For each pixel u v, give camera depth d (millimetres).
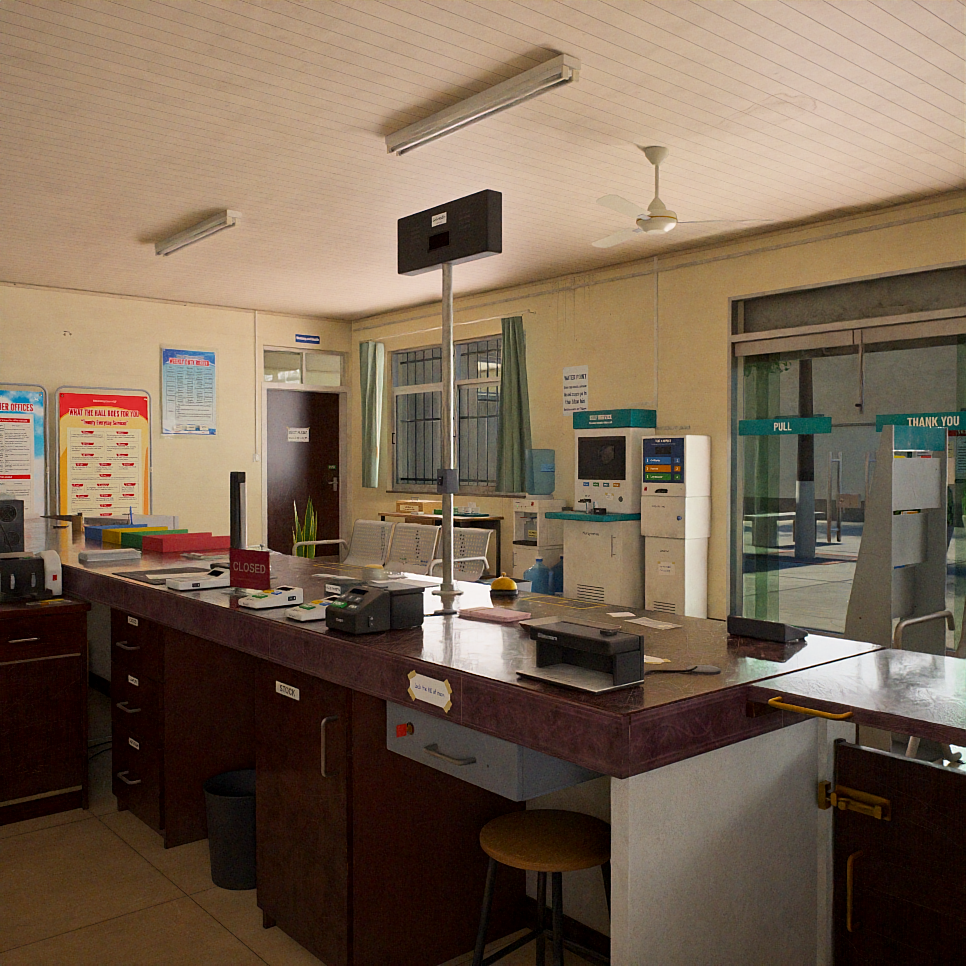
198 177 5349
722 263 6911
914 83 4027
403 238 2958
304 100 4212
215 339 9699
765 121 4475
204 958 2399
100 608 5174
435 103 4248
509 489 8475
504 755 1762
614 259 7522
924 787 1735
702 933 1661
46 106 4280
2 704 3242
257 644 2432
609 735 1507
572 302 8079
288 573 3365
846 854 1854
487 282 8482
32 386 8584
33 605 3346
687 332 7161
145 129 4577
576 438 7630
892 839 1783
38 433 8474
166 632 3064
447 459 2837
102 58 3772
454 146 4827
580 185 5509
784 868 1825
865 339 6120
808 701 1603
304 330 10357
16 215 6169
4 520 3843
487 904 2019
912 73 3923
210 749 3167
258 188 5565
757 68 3872
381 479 10331
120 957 2404
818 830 1900
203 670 3147
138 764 3199
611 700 1570
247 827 2762
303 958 2399
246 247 7093
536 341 8427
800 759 1855
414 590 2253
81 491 8720
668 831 1596
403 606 2233
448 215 2783
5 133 4631
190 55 3745
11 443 8328
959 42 3634
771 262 6601
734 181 5432
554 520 8031
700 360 7073
